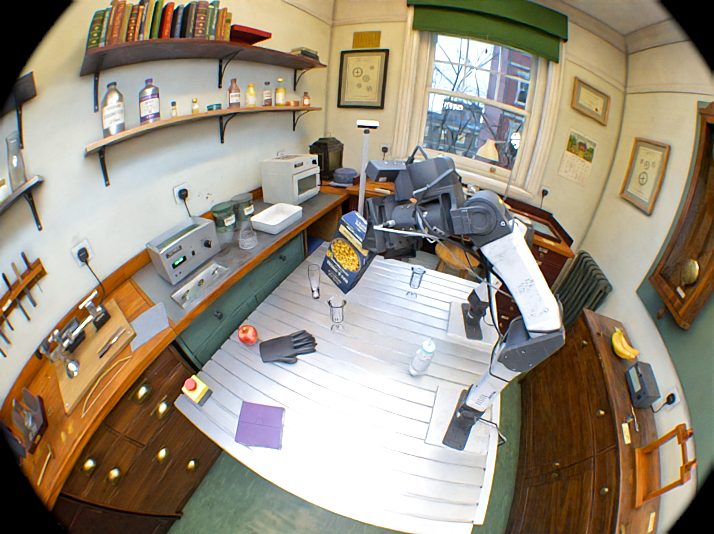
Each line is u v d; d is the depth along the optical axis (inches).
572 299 50.76
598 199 47.79
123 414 13.18
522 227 23.06
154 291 24.88
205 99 29.09
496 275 13.38
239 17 22.45
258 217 41.93
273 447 17.62
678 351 11.22
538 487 22.41
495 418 22.19
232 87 29.22
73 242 14.23
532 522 16.29
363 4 39.77
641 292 26.19
